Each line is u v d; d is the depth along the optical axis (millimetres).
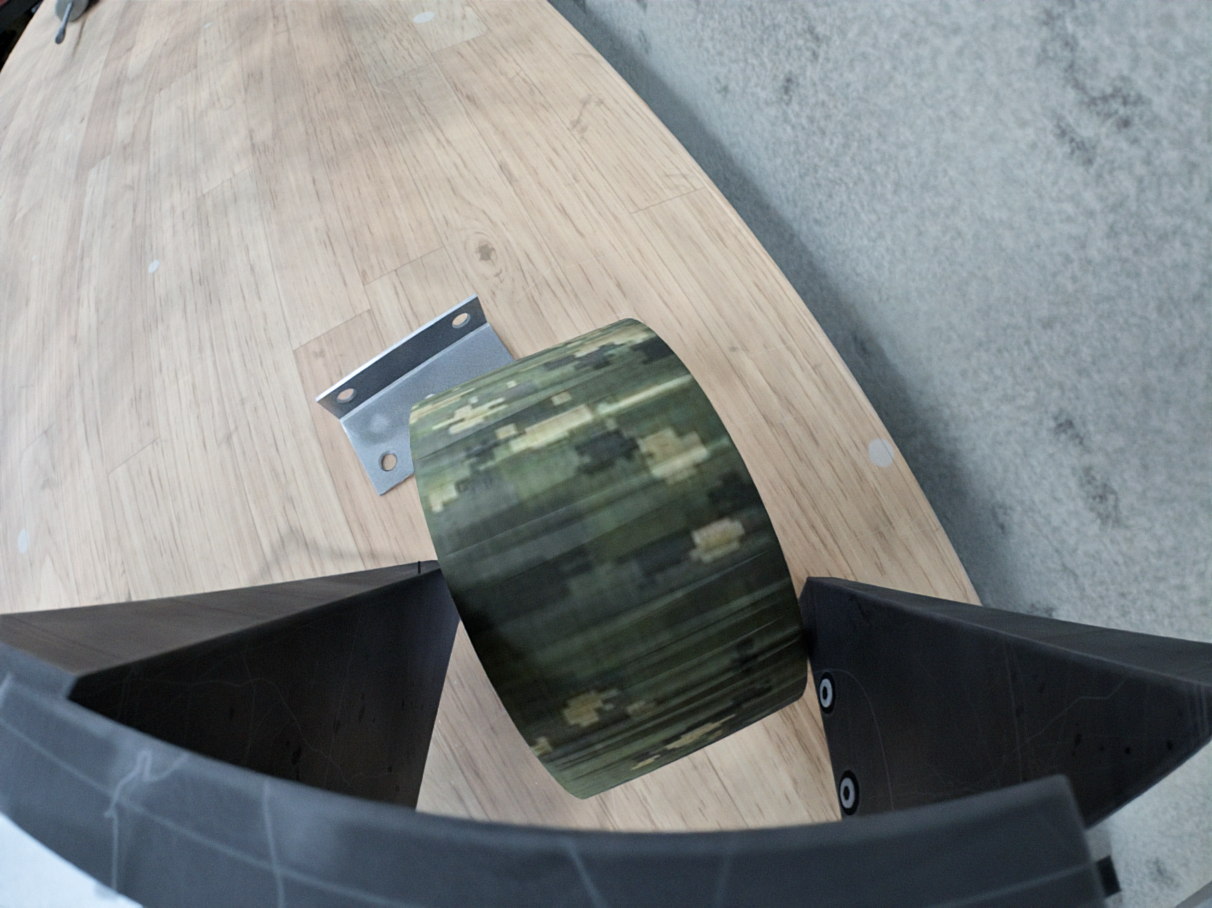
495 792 183
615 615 95
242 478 212
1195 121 75
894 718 72
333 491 212
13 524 198
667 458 101
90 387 221
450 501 100
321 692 53
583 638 94
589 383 112
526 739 95
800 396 228
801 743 191
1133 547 156
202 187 257
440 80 277
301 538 206
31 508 201
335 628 57
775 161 266
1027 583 225
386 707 72
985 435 220
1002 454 214
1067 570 196
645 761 109
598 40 360
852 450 222
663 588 97
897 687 73
